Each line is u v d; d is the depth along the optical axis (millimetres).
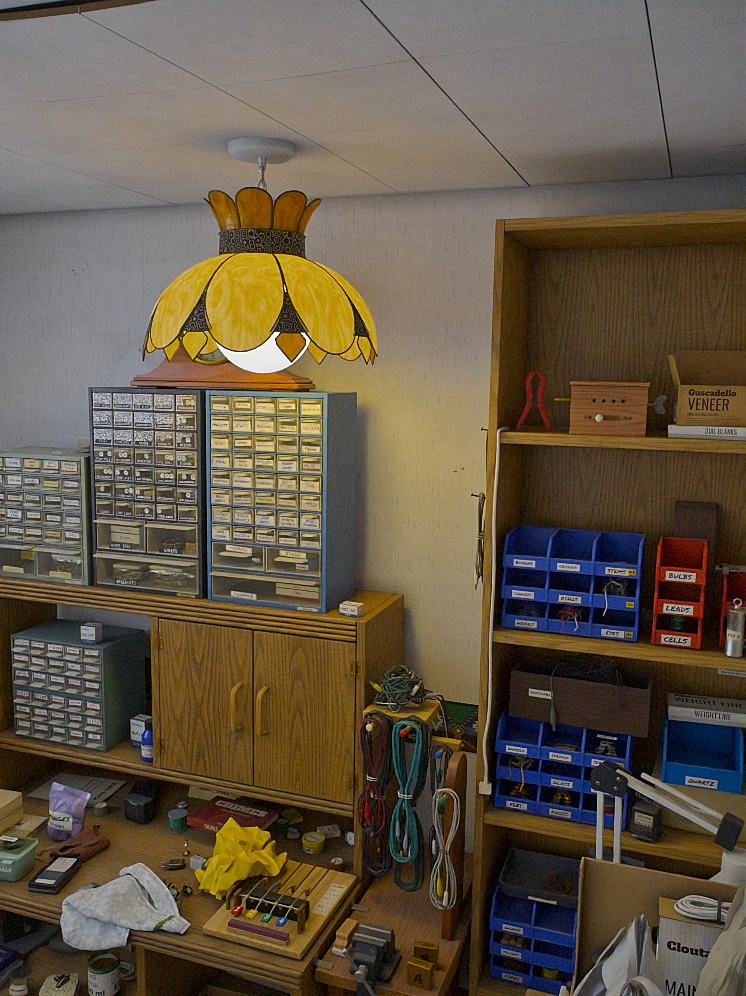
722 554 1933
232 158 1779
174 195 2182
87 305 2455
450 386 2134
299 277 1562
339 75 1257
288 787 2086
